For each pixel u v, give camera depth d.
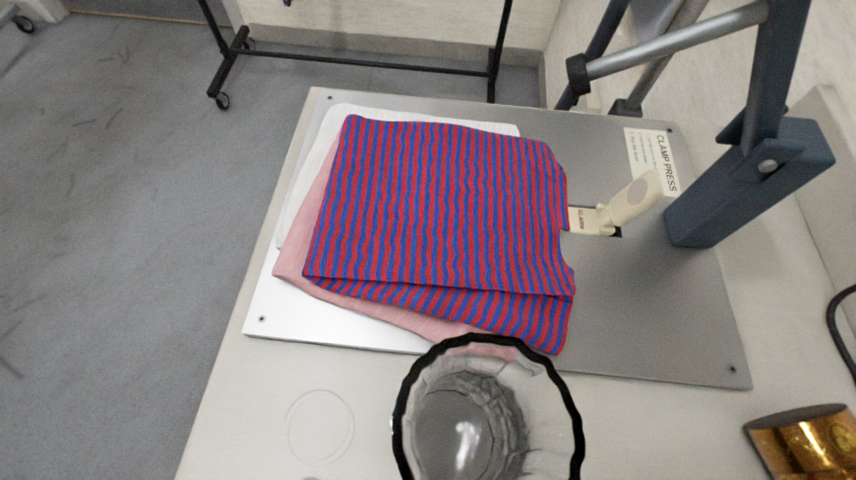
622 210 0.365
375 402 0.326
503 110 0.469
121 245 1.375
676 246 0.388
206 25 1.960
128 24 1.944
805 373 0.349
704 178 0.348
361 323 0.341
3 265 1.326
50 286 1.296
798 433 0.273
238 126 1.652
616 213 0.373
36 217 1.416
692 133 0.483
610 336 0.343
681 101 0.711
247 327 0.336
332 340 0.333
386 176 0.380
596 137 0.453
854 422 0.270
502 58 1.866
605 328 0.346
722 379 0.329
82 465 1.062
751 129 0.268
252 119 1.674
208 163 1.556
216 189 1.499
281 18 1.806
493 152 0.401
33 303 1.268
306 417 0.319
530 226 0.373
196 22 1.949
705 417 0.329
